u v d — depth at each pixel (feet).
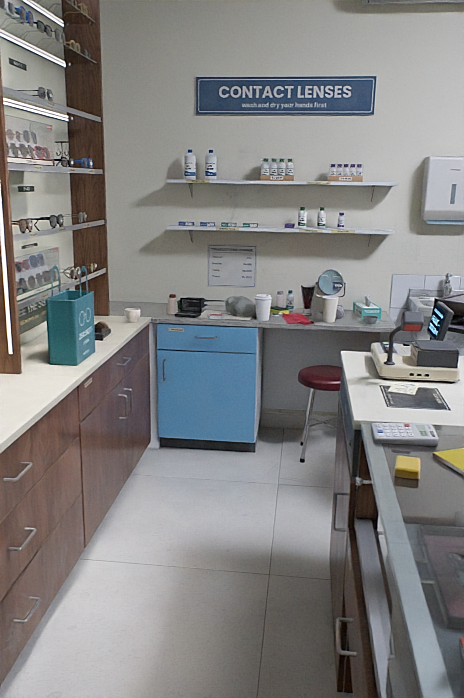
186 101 12.146
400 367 6.506
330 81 11.726
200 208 12.595
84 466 8.265
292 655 7.001
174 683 6.589
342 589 5.959
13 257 7.604
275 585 8.204
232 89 11.959
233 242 12.678
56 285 9.203
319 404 13.215
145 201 12.690
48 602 7.262
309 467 11.621
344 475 6.297
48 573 7.221
